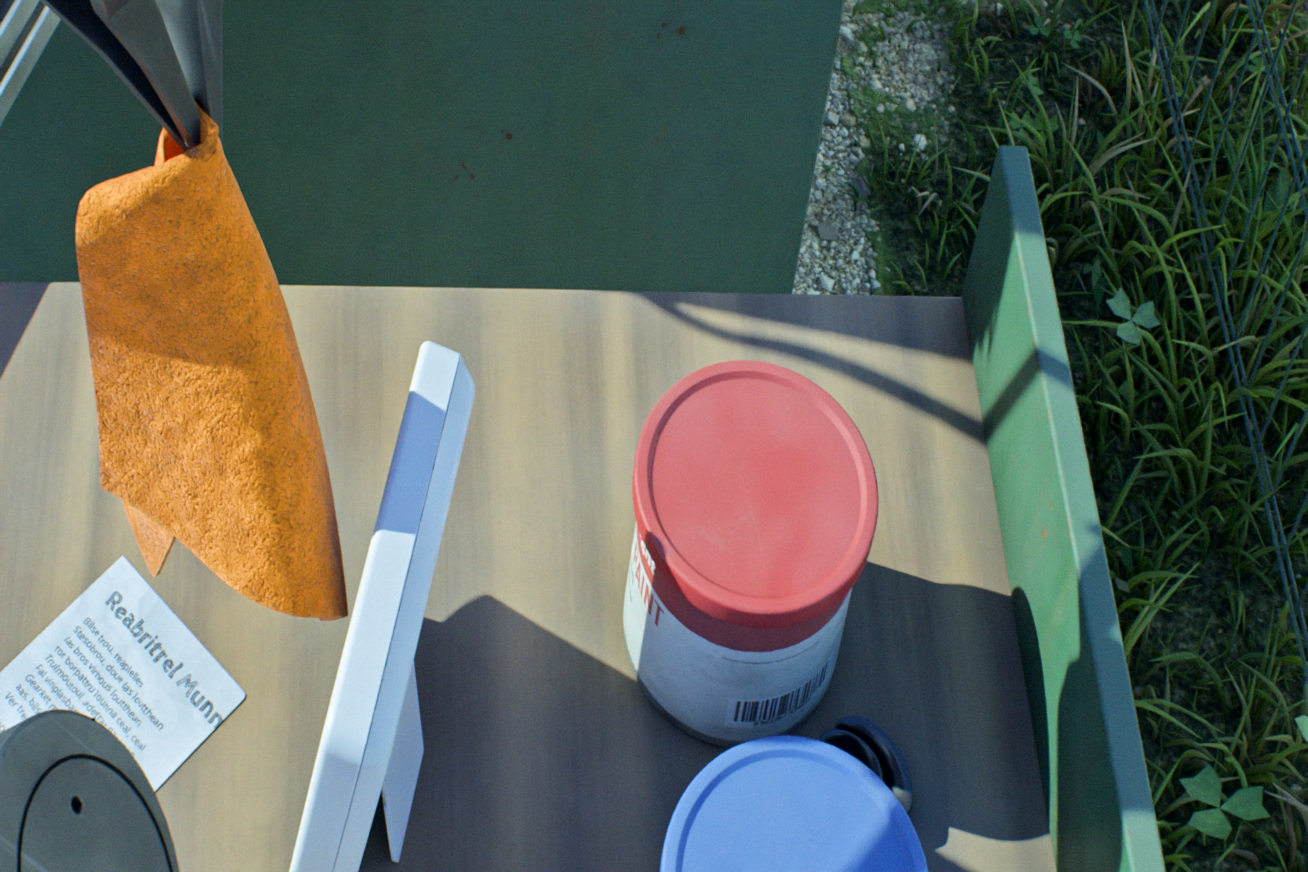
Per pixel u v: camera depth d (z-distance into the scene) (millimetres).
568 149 1401
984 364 981
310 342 965
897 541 947
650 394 972
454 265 1462
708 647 846
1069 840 855
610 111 1383
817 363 992
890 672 913
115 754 488
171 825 840
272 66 1335
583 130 1392
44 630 876
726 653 845
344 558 910
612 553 927
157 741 857
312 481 741
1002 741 902
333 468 933
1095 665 828
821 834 777
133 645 877
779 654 847
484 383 965
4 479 910
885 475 964
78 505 908
